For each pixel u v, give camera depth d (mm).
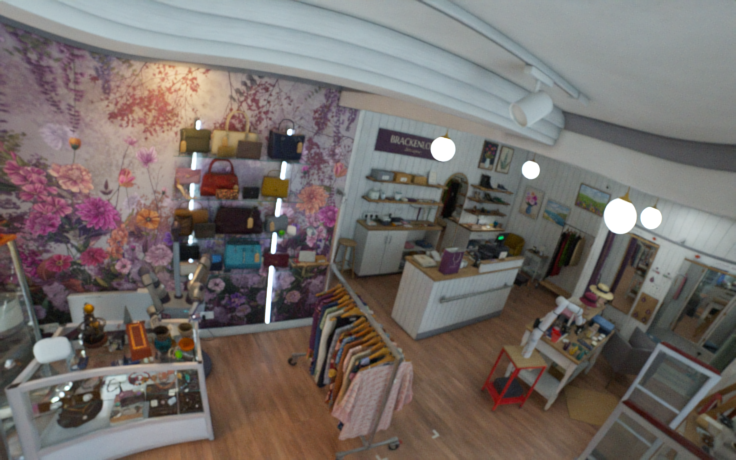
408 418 2940
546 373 3648
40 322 2277
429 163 5822
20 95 1774
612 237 4761
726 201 869
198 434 2076
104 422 1718
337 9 726
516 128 1262
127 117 2140
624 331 4405
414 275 4230
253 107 2728
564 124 1361
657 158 1029
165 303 2425
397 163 5450
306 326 3994
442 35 783
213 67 2374
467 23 580
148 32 583
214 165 2735
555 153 1427
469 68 1003
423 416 2996
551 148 1443
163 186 2531
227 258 2908
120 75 1996
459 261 4157
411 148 5456
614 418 1406
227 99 2570
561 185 6676
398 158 5422
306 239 3563
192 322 2232
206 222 2767
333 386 2559
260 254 3072
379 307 4804
